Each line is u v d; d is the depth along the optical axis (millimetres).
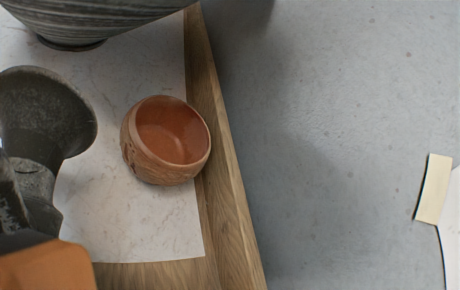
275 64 208
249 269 139
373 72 120
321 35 163
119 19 126
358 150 123
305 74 174
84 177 134
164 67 284
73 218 111
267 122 202
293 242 147
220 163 199
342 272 107
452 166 64
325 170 142
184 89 287
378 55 116
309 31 176
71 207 114
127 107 202
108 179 149
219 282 162
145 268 129
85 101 81
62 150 76
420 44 85
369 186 111
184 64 326
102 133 166
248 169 210
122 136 140
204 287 150
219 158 203
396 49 103
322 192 140
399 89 102
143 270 127
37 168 56
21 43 120
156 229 155
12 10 57
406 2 89
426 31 79
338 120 141
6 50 101
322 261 122
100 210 131
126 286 110
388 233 91
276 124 192
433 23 72
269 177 185
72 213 112
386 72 111
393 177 98
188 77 313
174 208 179
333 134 142
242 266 146
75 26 110
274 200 174
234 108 252
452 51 62
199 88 276
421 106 87
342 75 142
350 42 137
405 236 80
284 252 151
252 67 240
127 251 127
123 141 139
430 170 76
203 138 197
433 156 75
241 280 142
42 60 140
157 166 138
